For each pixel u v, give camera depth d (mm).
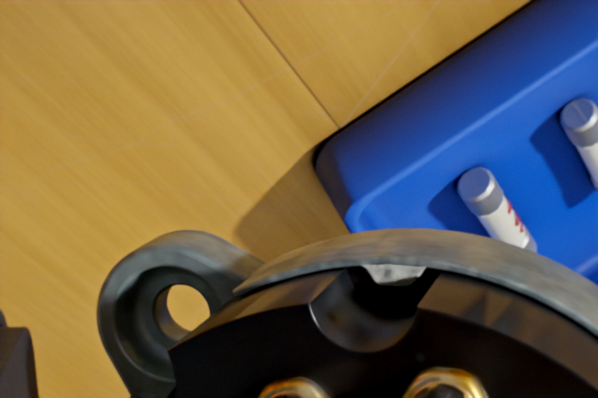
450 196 239
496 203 235
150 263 108
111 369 241
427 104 214
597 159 238
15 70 187
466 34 216
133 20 189
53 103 194
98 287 224
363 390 90
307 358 91
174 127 206
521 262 101
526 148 238
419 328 88
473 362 88
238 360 92
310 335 90
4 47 183
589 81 232
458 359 88
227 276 107
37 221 209
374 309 99
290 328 91
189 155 211
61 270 218
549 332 91
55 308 224
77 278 221
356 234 108
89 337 232
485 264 98
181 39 194
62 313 225
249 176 220
